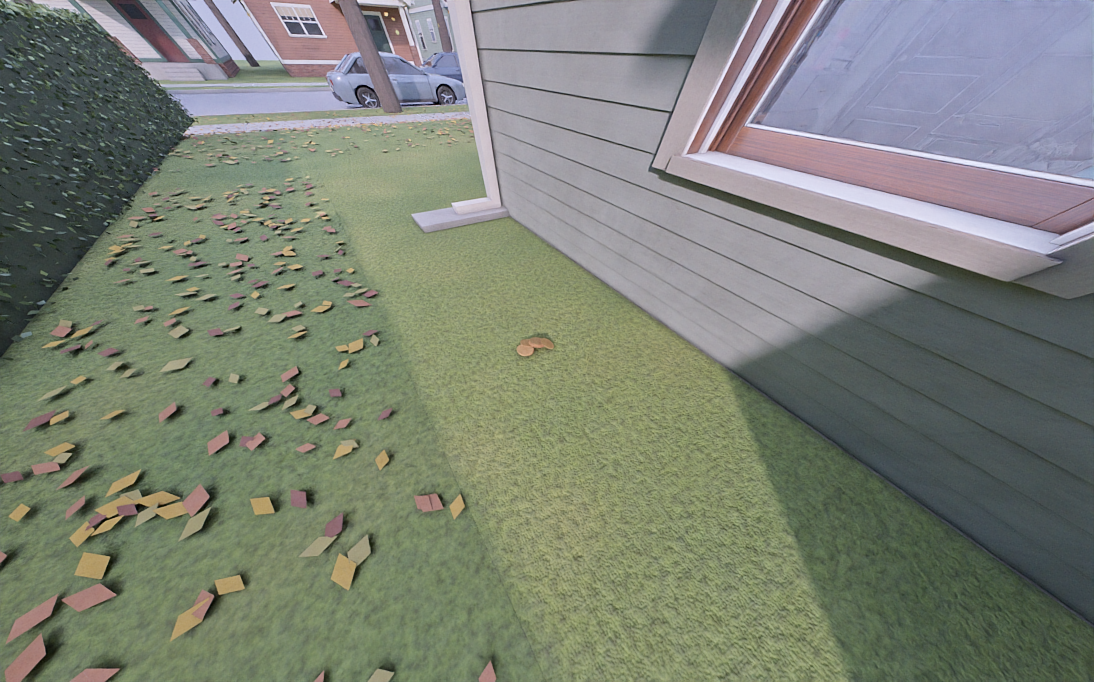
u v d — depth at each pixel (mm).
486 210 1869
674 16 581
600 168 984
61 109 1933
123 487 701
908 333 556
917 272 500
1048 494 522
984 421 537
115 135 2268
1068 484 496
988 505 607
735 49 526
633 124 791
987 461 567
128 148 2314
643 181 868
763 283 742
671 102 676
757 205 650
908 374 594
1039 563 592
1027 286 406
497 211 1861
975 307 468
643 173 853
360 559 615
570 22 775
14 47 1897
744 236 714
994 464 561
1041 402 470
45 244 1341
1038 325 427
